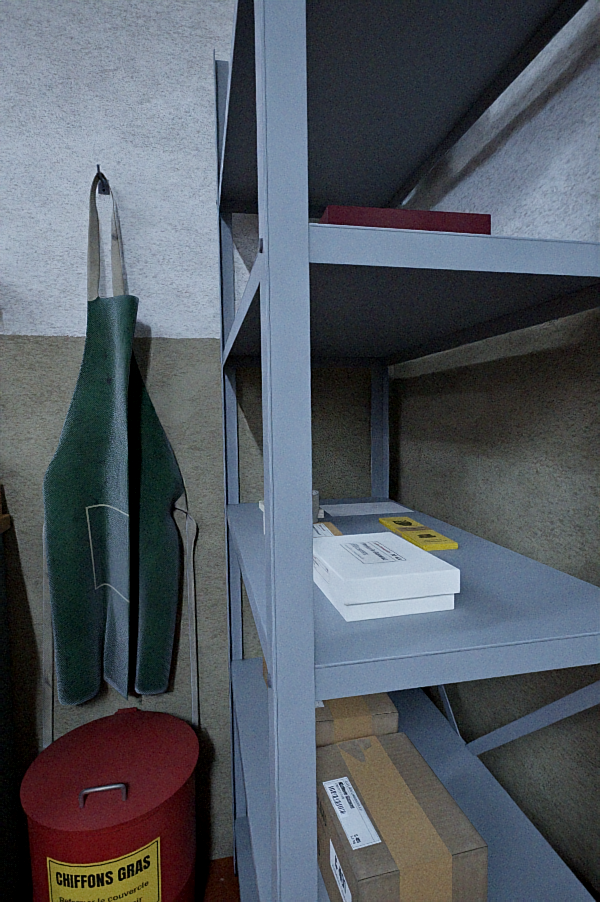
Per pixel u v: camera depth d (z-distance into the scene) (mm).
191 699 1179
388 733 757
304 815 396
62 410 1082
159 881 869
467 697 926
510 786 801
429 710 957
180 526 1149
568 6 578
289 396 373
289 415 374
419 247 390
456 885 512
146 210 1092
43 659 1103
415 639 437
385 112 793
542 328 697
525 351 734
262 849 655
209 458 1153
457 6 590
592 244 422
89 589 1067
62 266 1065
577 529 642
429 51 662
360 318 723
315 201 1117
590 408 615
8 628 1087
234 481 1145
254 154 914
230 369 1127
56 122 1045
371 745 681
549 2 586
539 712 659
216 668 1187
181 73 1089
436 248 393
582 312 624
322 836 603
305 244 368
